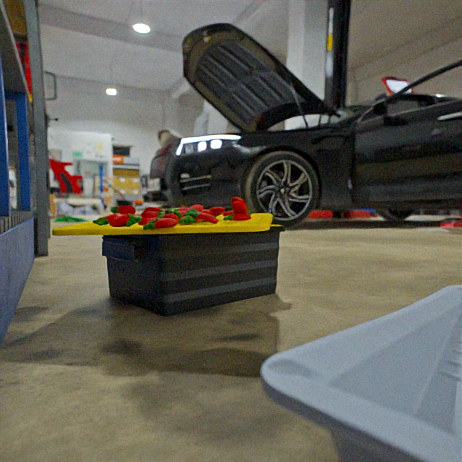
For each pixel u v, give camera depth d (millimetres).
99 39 9721
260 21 9511
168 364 452
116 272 748
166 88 14782
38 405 366
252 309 689
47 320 625
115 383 405
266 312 671
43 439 316
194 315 649
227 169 3057
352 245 1883
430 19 9636
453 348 420
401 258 1418
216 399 372
